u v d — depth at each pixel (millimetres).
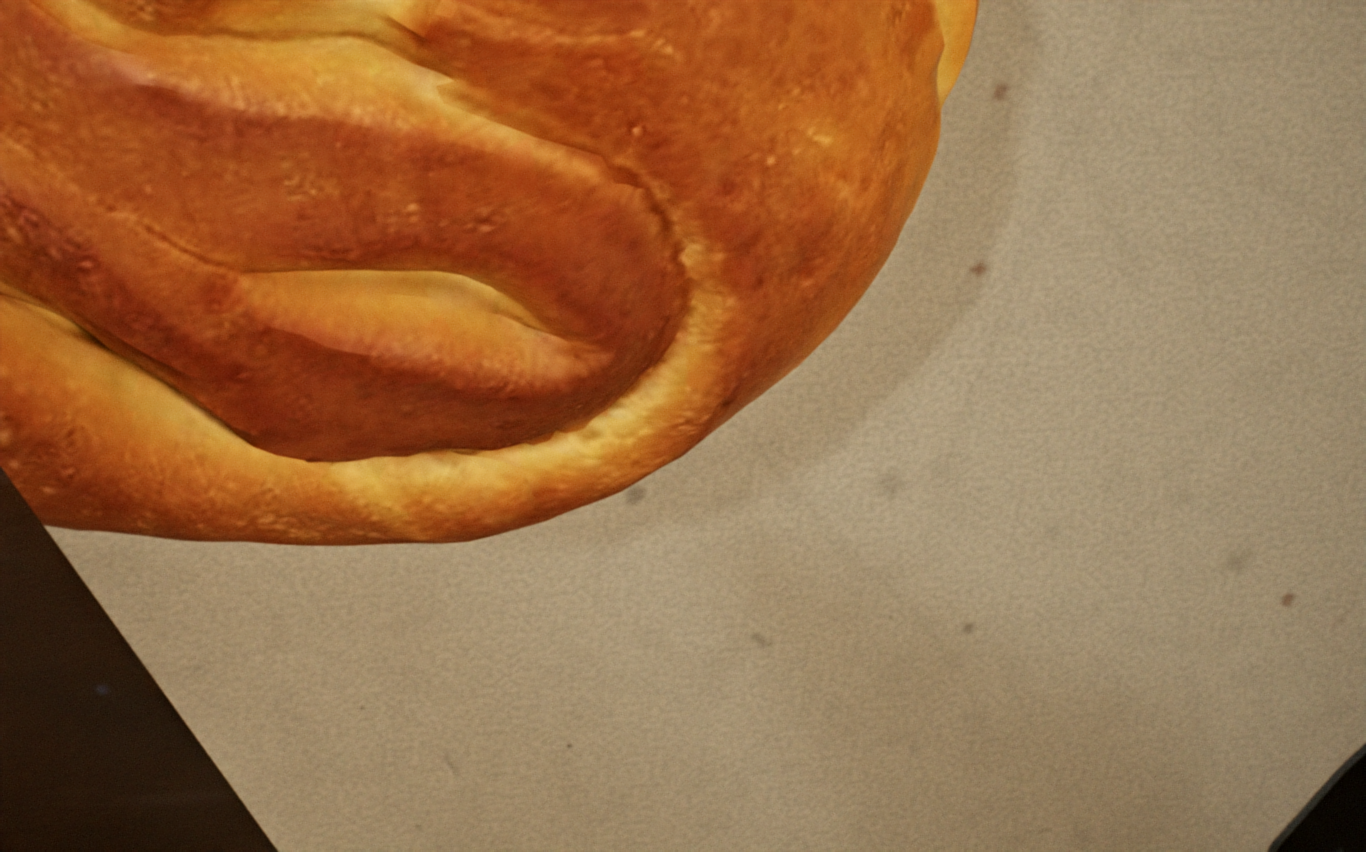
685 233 267
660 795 367
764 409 339
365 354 264
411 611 343
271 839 356
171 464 276
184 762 135
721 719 363
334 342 262
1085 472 355
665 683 358
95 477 273
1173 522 362
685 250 270
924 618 361
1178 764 384
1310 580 372
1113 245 338
